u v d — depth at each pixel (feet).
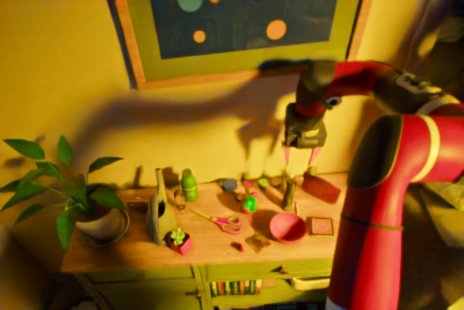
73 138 3.898
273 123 3.755
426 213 6.815
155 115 3.657
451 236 6.100
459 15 7.595
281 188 4.240
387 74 2.497
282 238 3.767
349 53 3.051
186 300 4.752
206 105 3.563
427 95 2.091
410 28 2.961
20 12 2.831
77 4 2.787
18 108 3.572
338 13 2.816
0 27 2.924
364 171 1.710
